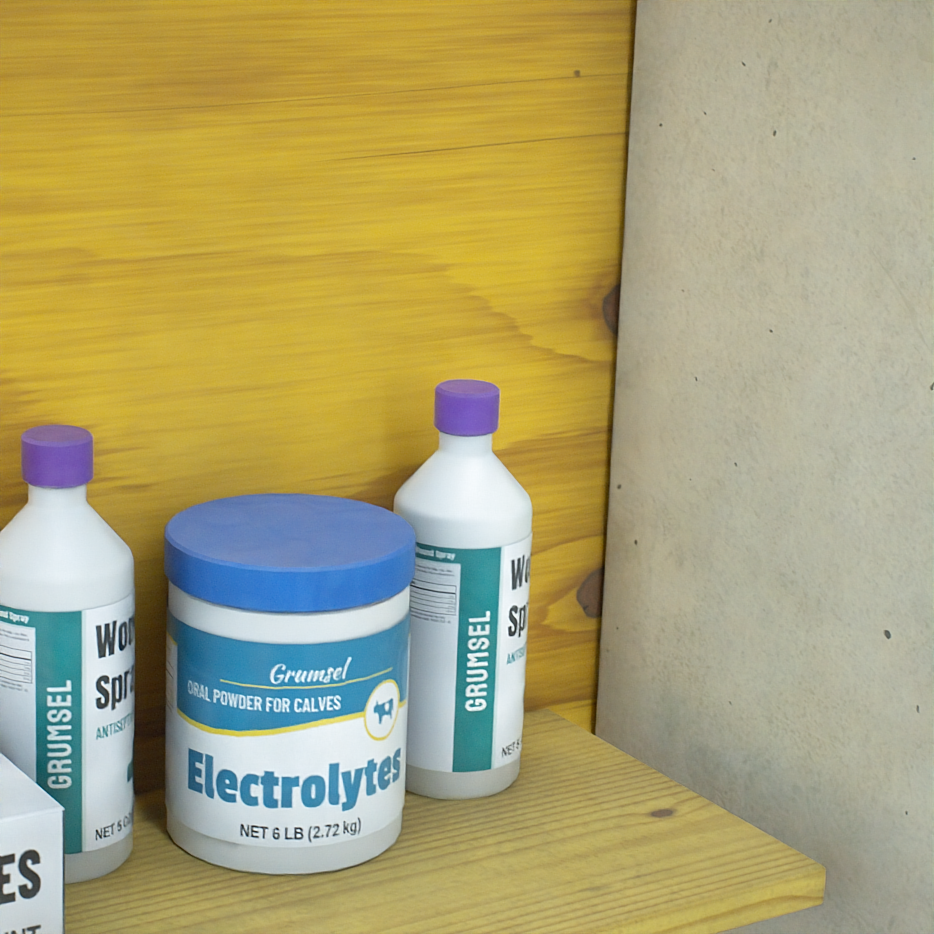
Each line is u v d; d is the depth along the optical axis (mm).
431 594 1183
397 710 1139
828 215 1151
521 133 1238
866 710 1170
